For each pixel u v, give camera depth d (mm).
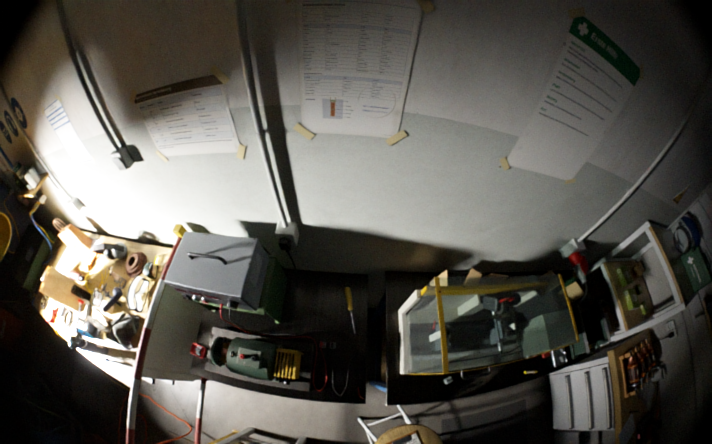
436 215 693
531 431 1009
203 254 565
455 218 702
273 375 610
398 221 723
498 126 425
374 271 1036
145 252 836
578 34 208
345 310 906
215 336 756
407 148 498
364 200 647
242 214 712
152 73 296
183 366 881
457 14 253
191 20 233
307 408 1171
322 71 356
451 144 480
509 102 374
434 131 456
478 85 357
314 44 312
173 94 350
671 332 461
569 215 657
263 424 1055
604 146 396
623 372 553
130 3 148
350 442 1049
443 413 1185
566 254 814
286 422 1091
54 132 291
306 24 281
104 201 639
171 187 596
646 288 787
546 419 1048
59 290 440
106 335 524
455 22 265
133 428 293
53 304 486
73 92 232
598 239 794
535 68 299
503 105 382
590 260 996
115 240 839
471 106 397
